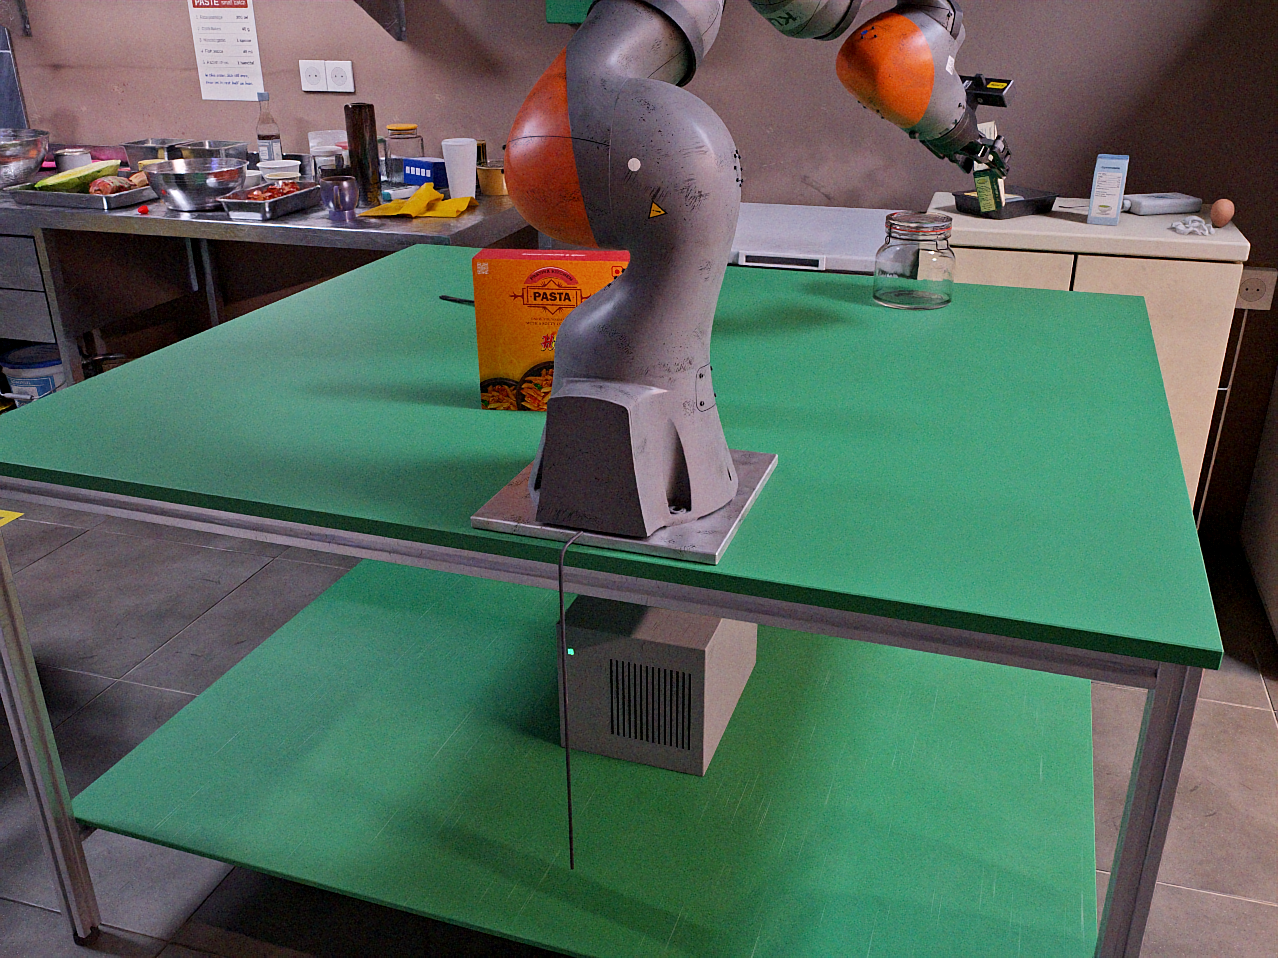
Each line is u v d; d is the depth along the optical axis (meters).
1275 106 2.655
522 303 1.530
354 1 2.970
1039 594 1.114
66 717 2.386
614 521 1.194
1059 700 2.026
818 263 2.488
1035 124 2.820
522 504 1.276
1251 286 2.402
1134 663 1.062
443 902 1.591
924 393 1.651
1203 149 2.733
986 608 1.090
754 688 2.065
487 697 2.044
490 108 3.217
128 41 3.472
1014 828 1.723
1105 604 1.095
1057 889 1.608
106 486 1.394
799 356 1.814
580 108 1.115
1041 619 1.071
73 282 3.137
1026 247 2.305
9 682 1.633
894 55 1.468
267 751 1.904
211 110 3.480
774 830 1.722
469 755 1.891
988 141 1.651
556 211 1.142
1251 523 2.899
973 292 2.175
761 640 2.214
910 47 1.471
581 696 1.854
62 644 2.648
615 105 1.106
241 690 2.068
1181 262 2.235
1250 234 2.773
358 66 3.284
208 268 3.620
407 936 1.836
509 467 1.409
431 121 3.284
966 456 1.434
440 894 1.605
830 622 1.155
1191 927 1.845
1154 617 1.073
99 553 3.067
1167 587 1.125
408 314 2.053
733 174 1.141
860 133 2.949
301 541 1.339
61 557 3.047
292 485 1.362
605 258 1.510
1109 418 1.554
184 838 1.712
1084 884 1.616
